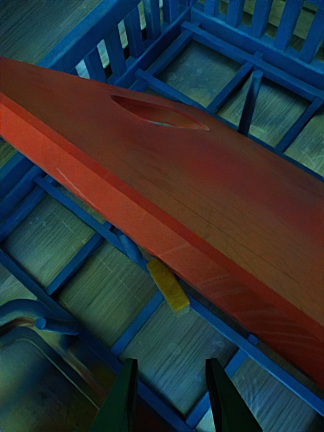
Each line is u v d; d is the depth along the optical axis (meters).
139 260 0.302
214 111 0.351
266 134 0.347
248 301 0.081
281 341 0.079
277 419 0.269
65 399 0.249
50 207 0.350
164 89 0.361
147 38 0.373
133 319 0.306
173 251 0.088
